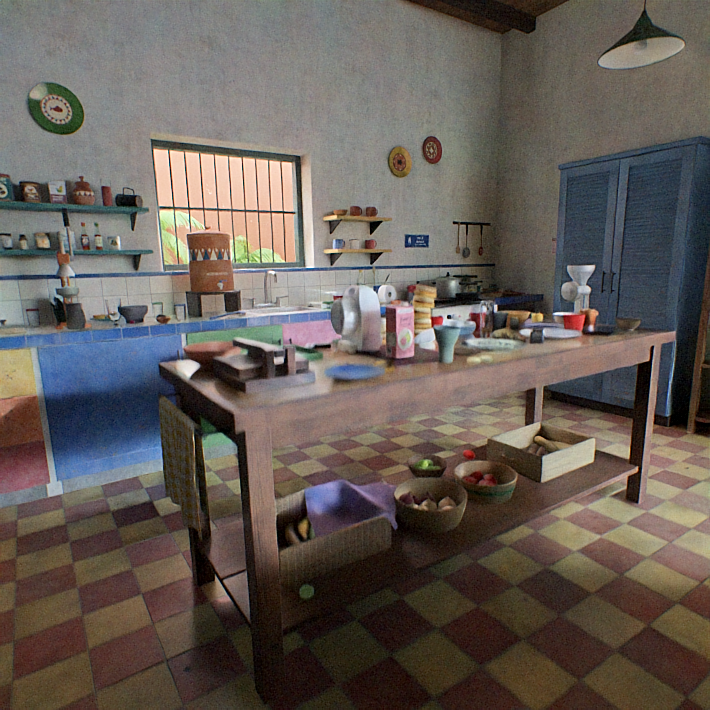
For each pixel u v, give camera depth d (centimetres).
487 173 506.3
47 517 252.5
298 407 128.5
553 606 180.3
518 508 211.8
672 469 295.3
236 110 357.2
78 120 303.9
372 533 178.4
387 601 184.6
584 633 167.2
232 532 197.1
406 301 407.4
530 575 198.2
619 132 408.0
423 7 432.4
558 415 402.0
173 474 162.2
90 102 307.5
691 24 359.4
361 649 161.8
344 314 187.9
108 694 147.3
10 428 258.3
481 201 507.6
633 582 193.0
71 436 275.4
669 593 186.6
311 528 188.5
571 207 405.1
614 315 385.9
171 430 158.1
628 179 364.9
